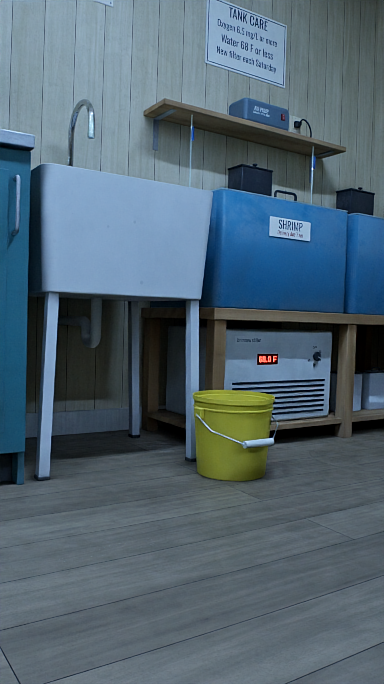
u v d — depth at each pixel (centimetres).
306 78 279.5
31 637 81.0
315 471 178.7
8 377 149.5
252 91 262.4
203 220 179.6
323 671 75.0
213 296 197.3
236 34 255.3
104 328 229.8
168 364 235.9
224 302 197.5
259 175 247.9
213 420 164.8
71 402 224.1
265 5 263.6
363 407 259.6
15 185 147.5
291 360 220.9
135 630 84.0
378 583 101.6
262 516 135.8
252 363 210.7
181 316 210.5
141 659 76.7
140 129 233.2
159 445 209.0
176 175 243.5
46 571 102.6
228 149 257.0
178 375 229.4
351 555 113.9
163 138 239.1
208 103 250.0
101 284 163.9
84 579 100.0
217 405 163.7
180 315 211.1
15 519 128.3
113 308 231.4
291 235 211.6
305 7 276.8
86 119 220.6
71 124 208.7
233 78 256.3
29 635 81.5
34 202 159.0
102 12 221.3
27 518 129.2
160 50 235.9
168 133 240.2
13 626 83.7
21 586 96.4
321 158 285.6
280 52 269.4
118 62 226.2
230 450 164.0
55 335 159.2
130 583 99.1
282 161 274.2
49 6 210.1
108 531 123.2
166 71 238.0
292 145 266.3
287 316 210.6
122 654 77.7
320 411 230.9
